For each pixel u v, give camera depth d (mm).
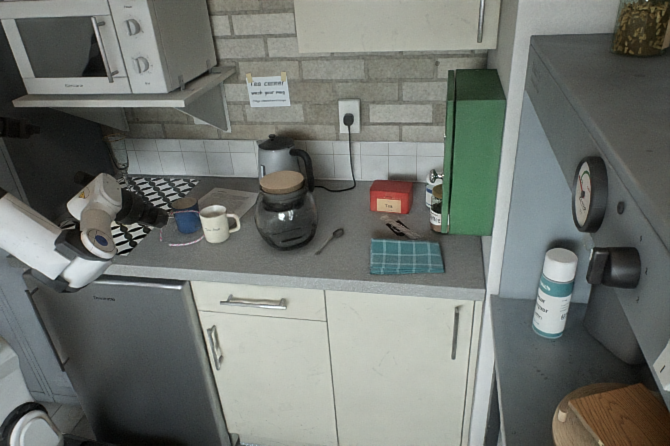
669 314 341
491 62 1432
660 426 857
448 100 1069
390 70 1658
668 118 533
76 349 1708
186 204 1632
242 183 1910
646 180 413
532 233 1152
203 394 1700
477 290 1280
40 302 1622
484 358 1391
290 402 1698
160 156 1984
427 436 1653
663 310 351
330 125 1794
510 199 1127
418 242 1436
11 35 1427
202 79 1608
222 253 1492
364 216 1635
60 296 1590
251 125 1852
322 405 1674
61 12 1365
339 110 1723
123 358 1685
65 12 1363
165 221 1405
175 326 1559
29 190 1645
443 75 1634
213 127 1886
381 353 1506
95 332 1645
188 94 1459
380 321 1444
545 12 941
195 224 1597
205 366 1646
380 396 1600
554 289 1062
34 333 1981
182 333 1569
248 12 1651
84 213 1162
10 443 1265
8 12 1394
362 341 1496
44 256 959
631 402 902
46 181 1714
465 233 1218
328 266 1402
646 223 387
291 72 1725
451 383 1514
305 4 1308
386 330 1457
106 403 1833
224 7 1658
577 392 960
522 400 985
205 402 1720
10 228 929
